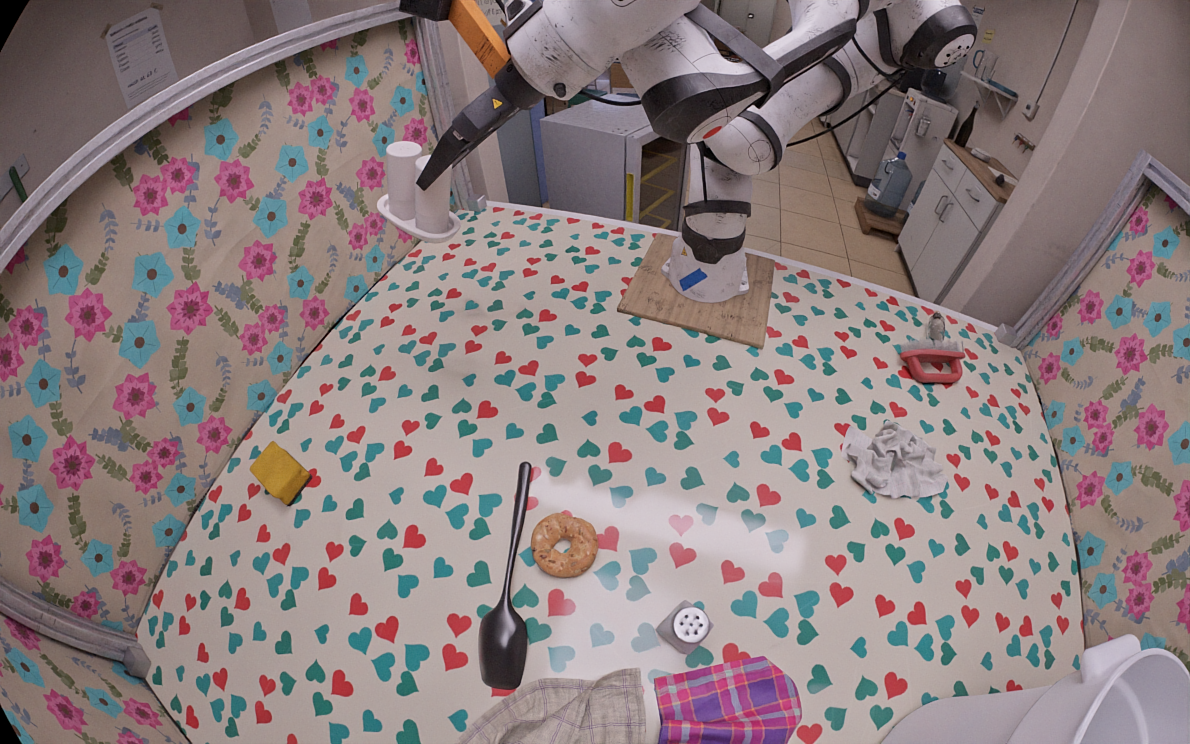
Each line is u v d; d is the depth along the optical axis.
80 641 0.168
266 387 0.585
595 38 0.270
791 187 2.914
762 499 0.549
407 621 0.419
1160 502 0.319
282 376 0.618
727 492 0.554
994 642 0.400
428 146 0.821
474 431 0.596
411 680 0.375
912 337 0.769
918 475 0.570
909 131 2.311
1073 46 0.957
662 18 0.261
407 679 0.375
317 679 0.351
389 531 0.489
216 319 0.458
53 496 0.190
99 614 0.232
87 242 0.217
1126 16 0.298
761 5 4.953
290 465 0.489
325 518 0.487
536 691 0.385
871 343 0.749
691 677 0.402
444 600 0.442
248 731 0.279
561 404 0.634
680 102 0.322
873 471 0.564
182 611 0.349
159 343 0.367
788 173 3.089
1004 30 1.473
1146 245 0.398
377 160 0.695
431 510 0.514
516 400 0.635
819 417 0.637
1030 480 0.560
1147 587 0.291
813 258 2.306
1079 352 0.576
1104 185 0.621
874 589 0.466
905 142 2.385
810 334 0.754
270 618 0.385
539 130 2.186
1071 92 0.557
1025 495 0.542
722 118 0.345
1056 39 1.059
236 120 0.382
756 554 0.500
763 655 0.420
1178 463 0.297
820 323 0.775
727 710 0.378
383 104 0.652
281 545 0.451
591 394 0.648
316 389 0.626
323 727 0.315
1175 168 0.456
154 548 0.367
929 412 0.650
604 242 0.910
